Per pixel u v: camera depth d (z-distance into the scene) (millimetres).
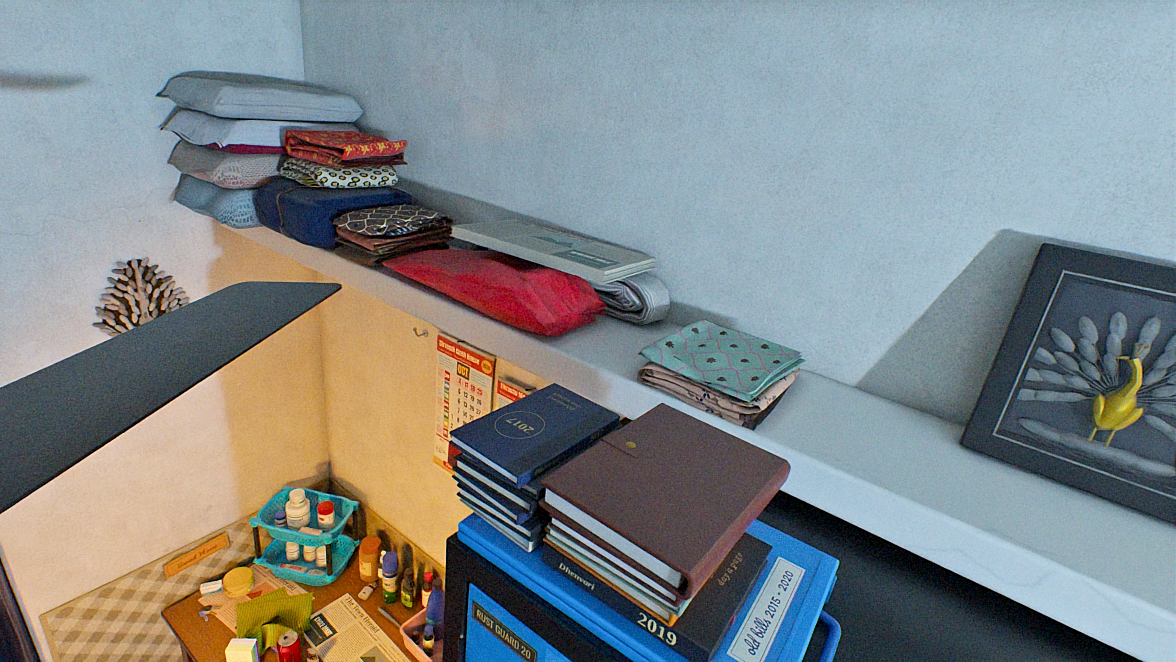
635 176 1173
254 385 1968
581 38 1170
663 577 531
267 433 2066
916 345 940
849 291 981
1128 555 670
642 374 921
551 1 1190
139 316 1623
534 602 623
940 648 629
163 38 1471
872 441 844
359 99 1644
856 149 922
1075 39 742
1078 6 733
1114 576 634
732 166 1049
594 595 602
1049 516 723
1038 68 770
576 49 1183
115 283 1547
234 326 424
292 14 1695
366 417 2061
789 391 965
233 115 1378
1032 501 749
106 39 1384
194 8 1502
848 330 998
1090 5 726
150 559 1871
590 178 1240
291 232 1355
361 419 2086
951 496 739
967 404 917
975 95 816
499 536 670
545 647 629
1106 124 744
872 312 967
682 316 1187
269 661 1798
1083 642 659
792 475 803
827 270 994
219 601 1970
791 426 858
